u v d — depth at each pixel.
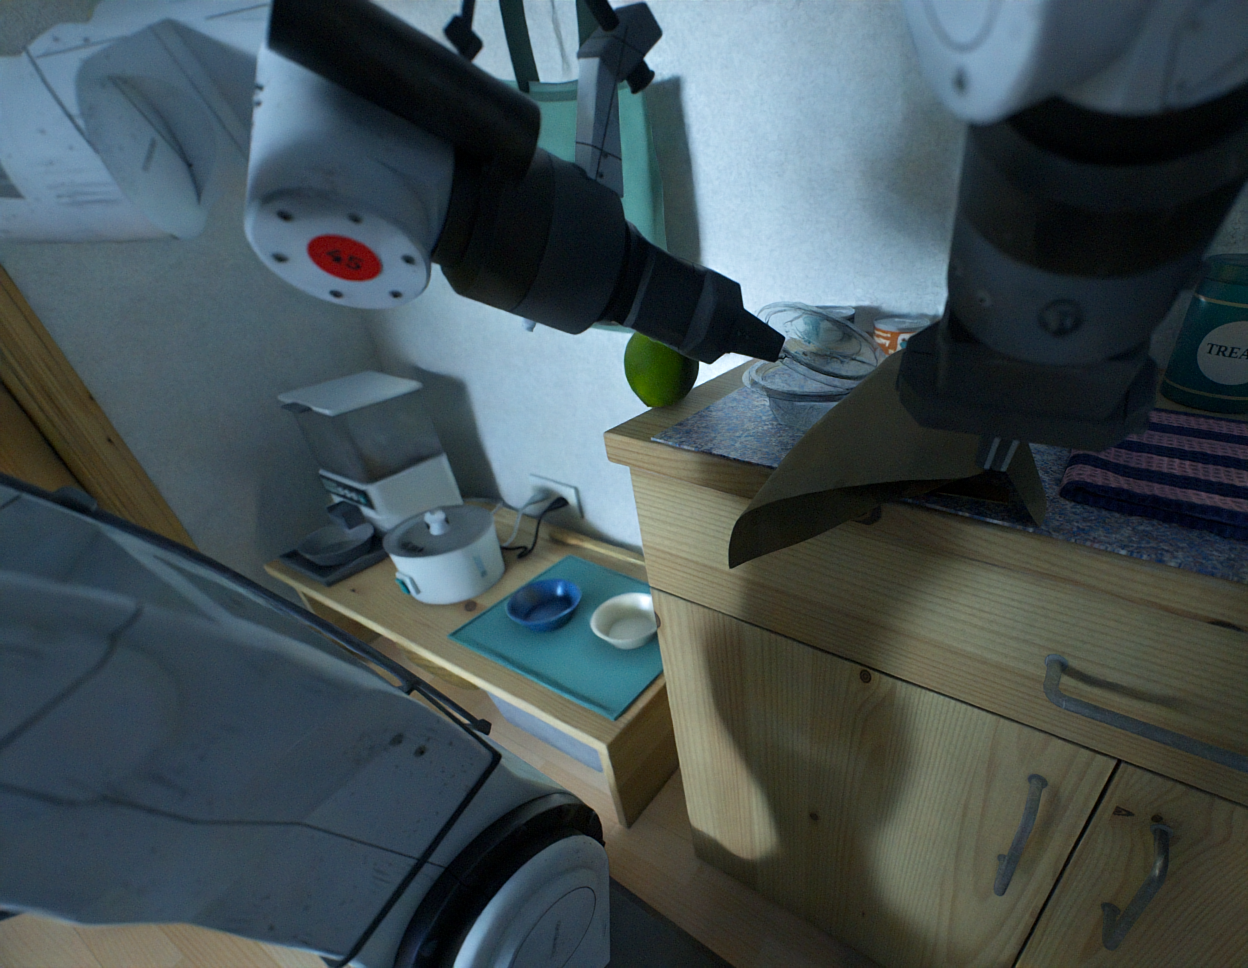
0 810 0.151
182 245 1.086
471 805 0.334
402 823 0.298
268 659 0.202
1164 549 0.357
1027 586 0.409
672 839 1.037
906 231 0.723
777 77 0.707
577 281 0.321
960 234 0.211
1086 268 0.183
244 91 0.272
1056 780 0.486
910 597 0.464
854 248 0.763
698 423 0.528
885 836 0.649
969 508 0.400
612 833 1.047
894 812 0.619
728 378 0.641
